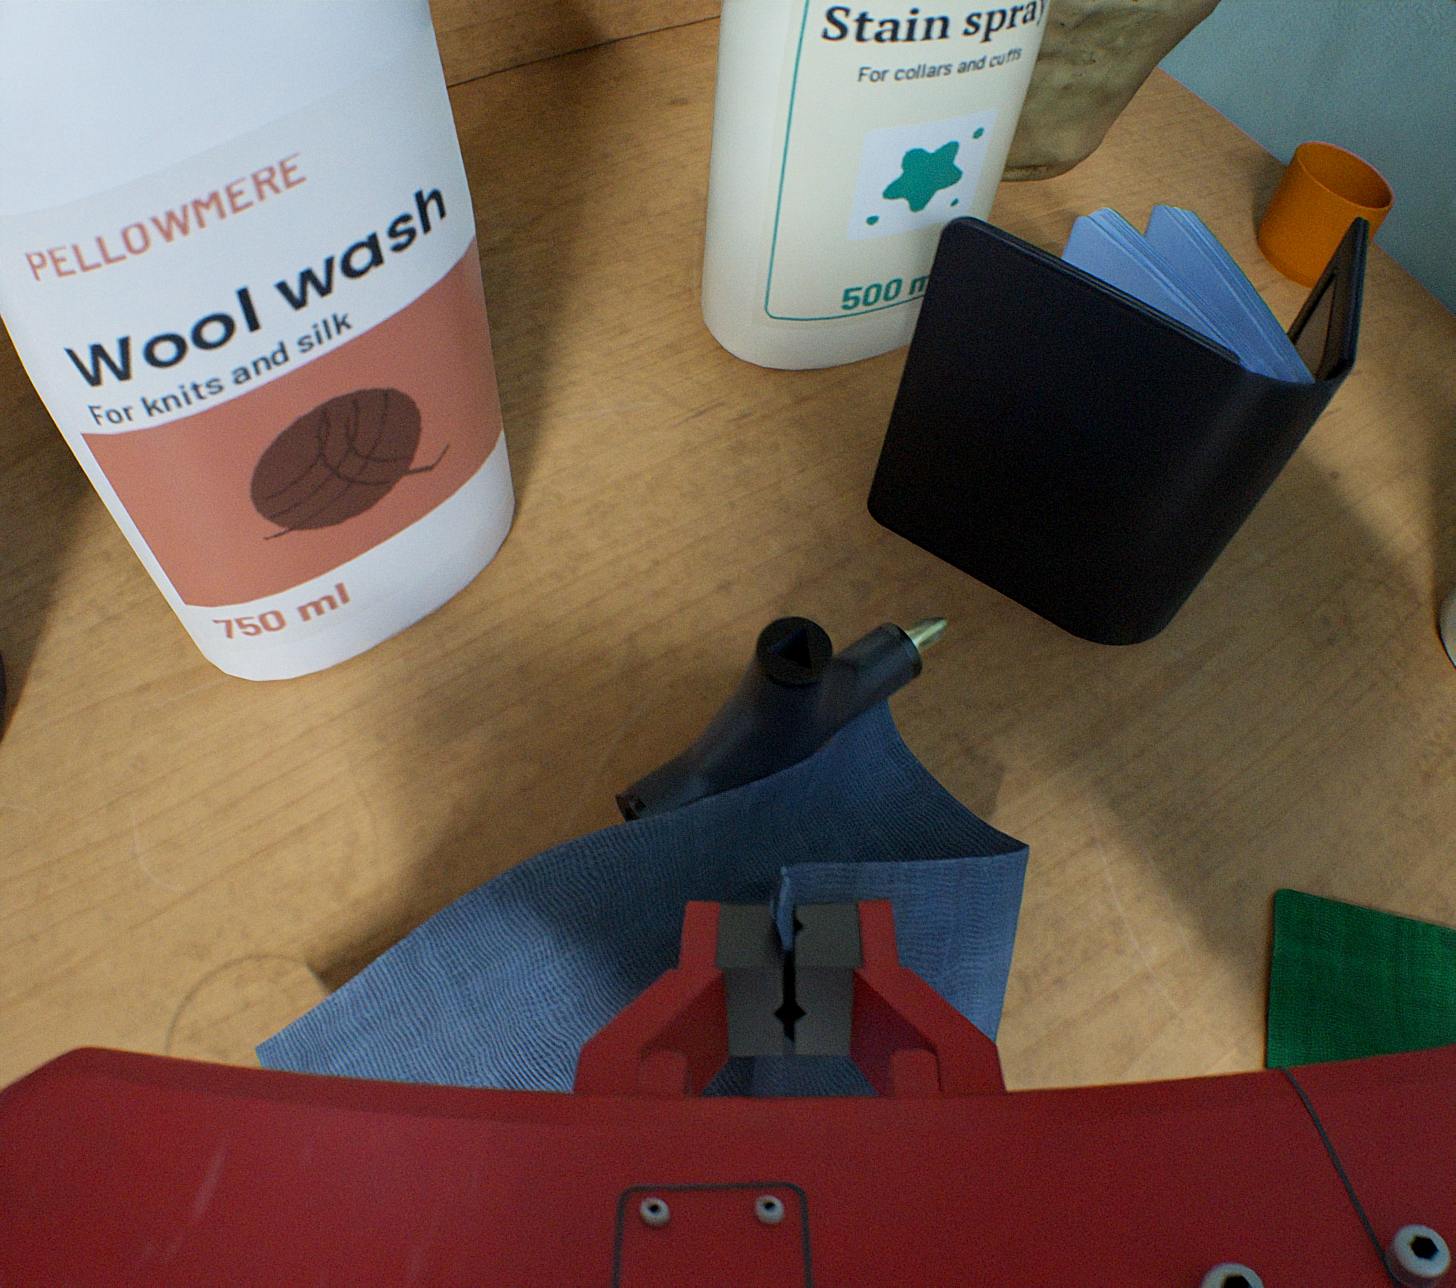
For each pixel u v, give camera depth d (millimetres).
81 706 251
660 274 339
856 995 146
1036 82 325
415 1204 100
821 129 241
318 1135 107
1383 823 263
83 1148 102
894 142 249
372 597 245
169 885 231
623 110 386
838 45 221
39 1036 210
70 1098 109
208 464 185
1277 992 236
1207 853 255
